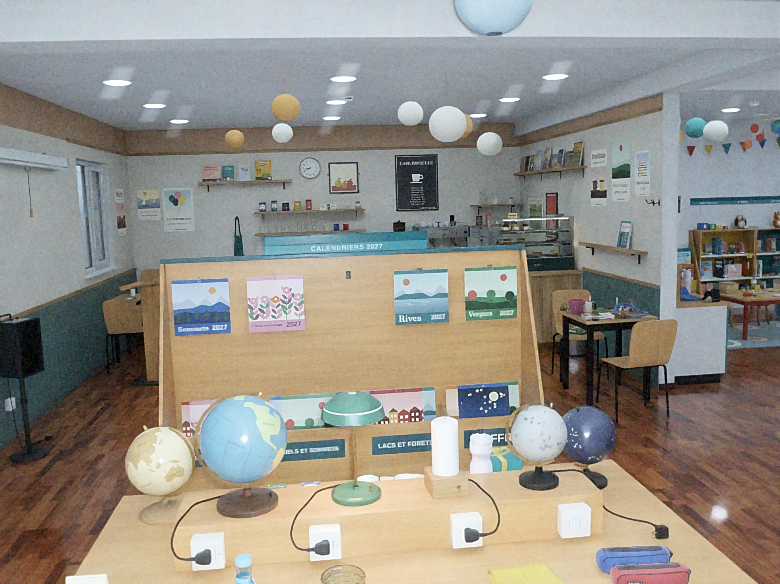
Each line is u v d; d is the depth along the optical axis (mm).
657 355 5400
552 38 3796
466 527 1962
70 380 6912
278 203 9873
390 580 1851
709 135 8099
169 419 3668
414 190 10061
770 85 5967
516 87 6818
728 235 10707
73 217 7261
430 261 3905
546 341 8125
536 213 9532
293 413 3886
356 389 3946
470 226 10236
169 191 9675
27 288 5989
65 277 6944
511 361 4033
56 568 3507
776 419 5426
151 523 2212
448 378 4001
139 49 3734
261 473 1951
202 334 3807
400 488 2128
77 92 6234
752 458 4659
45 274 6417
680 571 1750
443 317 3906
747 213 10720
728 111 9397
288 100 5880
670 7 3807
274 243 3811
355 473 2091
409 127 9957
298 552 1960
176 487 2217
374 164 9963
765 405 5786
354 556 1983
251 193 9813
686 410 5734
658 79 5935
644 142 6406
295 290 3794
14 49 3609
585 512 1998
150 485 2170
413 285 3866
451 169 10101
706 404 5874
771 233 10788
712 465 4568
